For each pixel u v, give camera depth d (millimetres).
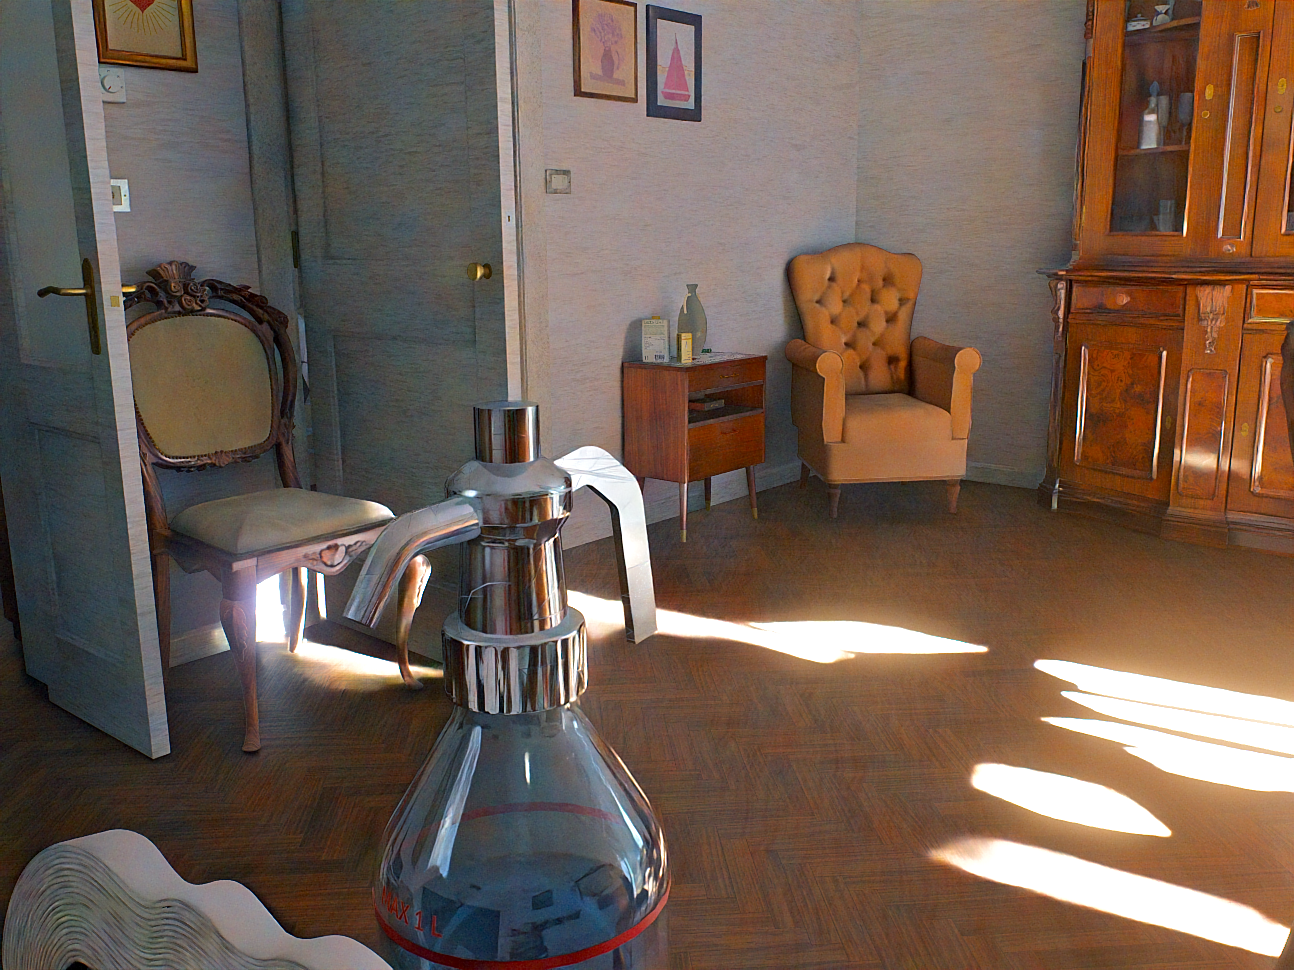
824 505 4931
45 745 2680
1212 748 2592
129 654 2570
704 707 2849
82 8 2268
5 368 2874
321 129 3138
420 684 2983
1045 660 3132
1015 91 4963
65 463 2628
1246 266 4065
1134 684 2960
